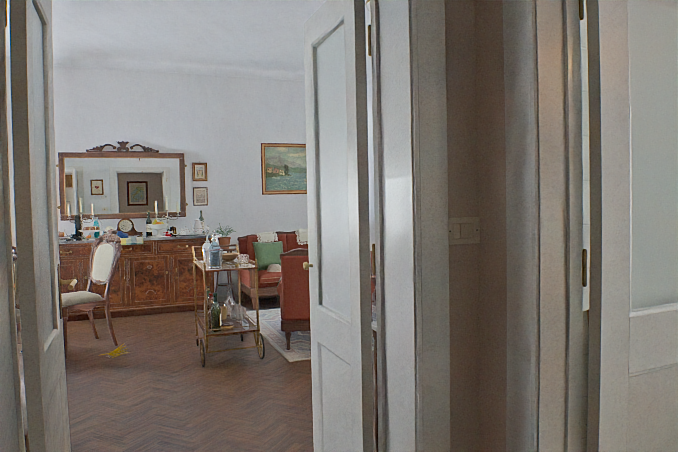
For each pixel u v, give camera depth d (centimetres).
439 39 149.4
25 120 135.5
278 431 292.9
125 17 488.3
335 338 195.8
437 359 152.7
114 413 320.4
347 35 175.3
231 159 690.9
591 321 139.7
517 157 139.3
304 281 445.2
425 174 149.7
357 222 173.2
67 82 614.3
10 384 125.9
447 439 154.5
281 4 469.4
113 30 523.6
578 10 137.4
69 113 616.3
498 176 148.9
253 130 700.7
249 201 701.6
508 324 144.3
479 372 160.1
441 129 150.4
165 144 659.0
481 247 157.4
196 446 275.3
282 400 339.7
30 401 137.7
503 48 144.6
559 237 136.9
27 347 137.2
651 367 144.9
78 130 620.6
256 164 703.7
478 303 159.3
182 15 489.1
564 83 136.1
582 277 141.0
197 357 439.0
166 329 540.0
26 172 136.0
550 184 135.2
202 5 465.8
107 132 633.0
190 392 356.4
